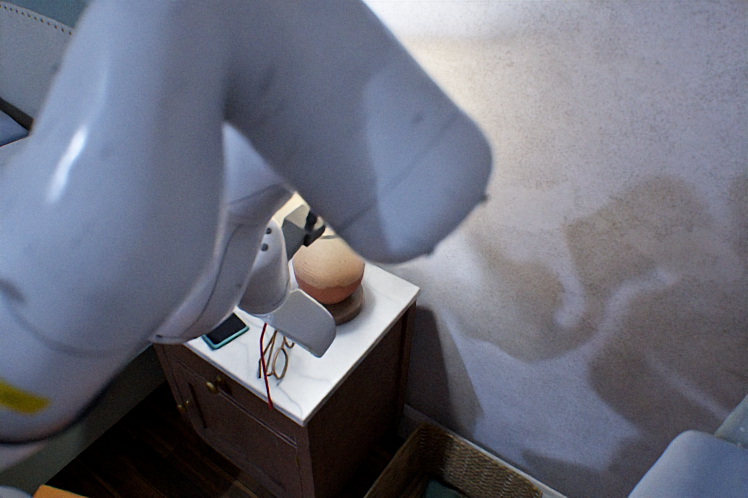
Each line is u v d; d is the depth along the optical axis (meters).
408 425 1.403
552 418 1.084
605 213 0.775
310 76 0.206
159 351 1.101
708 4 0.565
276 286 0.571
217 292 0.443
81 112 0.165
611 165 0.730
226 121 0.235
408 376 1.305
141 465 1.372
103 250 0.172
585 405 1.010
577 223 0.810
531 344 1.006
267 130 0.219
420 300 1.123
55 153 0.168
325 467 1.047
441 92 0.230
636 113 0.674
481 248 0.949
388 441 1.424
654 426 0.938
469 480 1.292
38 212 0.169
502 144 0.812
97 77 0.164
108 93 0.163
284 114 0.212
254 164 0.348
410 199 0.217
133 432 1.444
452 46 0.771
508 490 1.221
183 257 0.190
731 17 0.559
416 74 0.224
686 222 0.711
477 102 0.798
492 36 0.729
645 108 0.664
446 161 0.218
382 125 0.212
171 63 0.167
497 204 0.878
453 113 0.228
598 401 0.984
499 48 0.733
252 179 0.359
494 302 1.002
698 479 0.474
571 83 0.702
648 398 0.912
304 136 0.215
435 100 0.223
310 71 0.205
